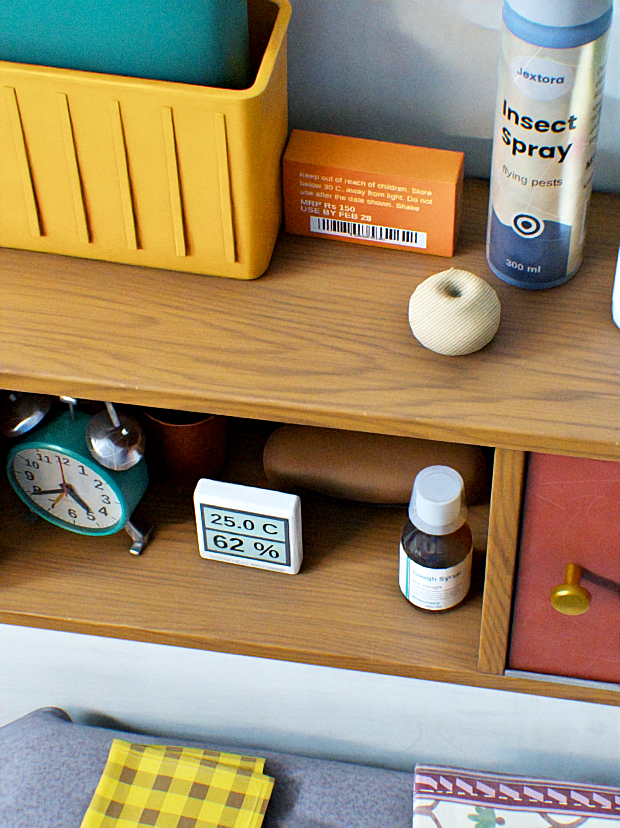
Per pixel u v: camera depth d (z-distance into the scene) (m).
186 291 1.177
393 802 1.669
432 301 1.112
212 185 1.120
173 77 1.085
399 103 1.207
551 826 1.614
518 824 1.617
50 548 1.383
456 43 1.165
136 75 1.087
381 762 1.806
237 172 1.108
